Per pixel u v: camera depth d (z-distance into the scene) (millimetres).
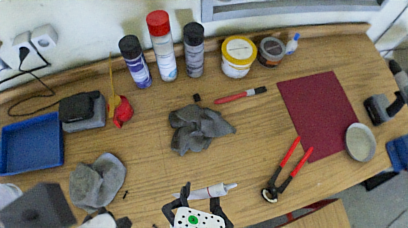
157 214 625
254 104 768
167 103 772
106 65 786
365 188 1335
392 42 1148
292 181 659
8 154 686
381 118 685
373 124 726
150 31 568
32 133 723
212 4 665
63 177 664
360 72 831
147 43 784
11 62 641
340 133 716
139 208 632
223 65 786
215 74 818
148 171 678
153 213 626
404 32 1046
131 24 678
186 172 677
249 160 690
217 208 420
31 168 629
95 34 671
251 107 764
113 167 671
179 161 691
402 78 561
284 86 793
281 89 787
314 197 635
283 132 726
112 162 685
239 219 618
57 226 147
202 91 789
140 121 745
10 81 725
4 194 627
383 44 1153
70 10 552
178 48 804
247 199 641
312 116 744
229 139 719
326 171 668
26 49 557
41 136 719
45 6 507
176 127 717
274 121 742
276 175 652
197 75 801
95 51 745
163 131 731
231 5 724
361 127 705
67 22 587
